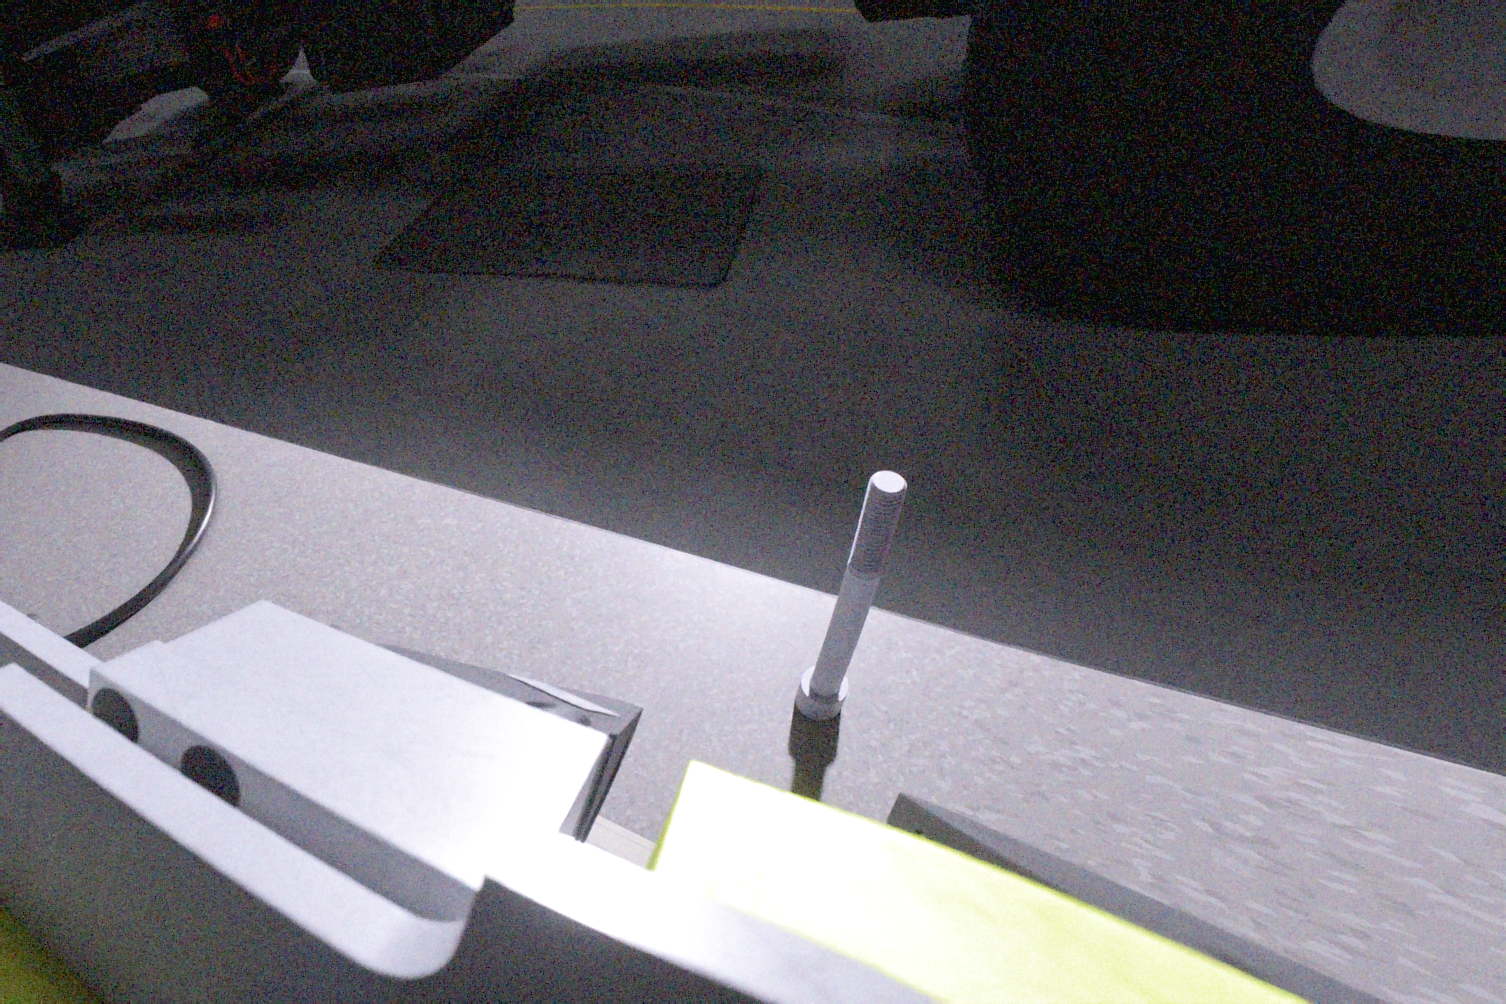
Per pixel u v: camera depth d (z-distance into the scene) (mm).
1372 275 698
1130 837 131
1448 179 664
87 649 362
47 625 388
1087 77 715
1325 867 125
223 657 79
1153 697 145
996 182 832
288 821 56
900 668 179
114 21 2284
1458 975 117
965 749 152
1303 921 121
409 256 2070
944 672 169
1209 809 131
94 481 481
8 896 70
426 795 55
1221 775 134
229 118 2374
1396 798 129
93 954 60
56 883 63
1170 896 125
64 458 520
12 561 447
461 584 298
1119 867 128
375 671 76
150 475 460
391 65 1873
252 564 362
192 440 471
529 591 280
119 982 58
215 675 73
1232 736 138
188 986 52
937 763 154
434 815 52
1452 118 656
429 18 1711
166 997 54
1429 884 122
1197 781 134
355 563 334
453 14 1738
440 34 1728
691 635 232
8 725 66
